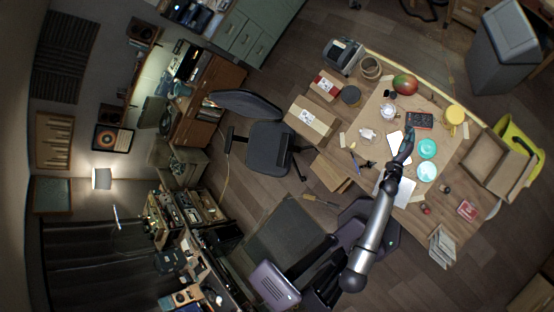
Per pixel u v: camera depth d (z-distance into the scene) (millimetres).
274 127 1661
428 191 704
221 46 1809
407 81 704
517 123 855
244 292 2238
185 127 2294
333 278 787
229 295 1492
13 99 661
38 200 1262
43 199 1322
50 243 1119
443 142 677
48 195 1406
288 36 2213
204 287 1616
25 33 530
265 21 1907
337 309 1642
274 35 2105
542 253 547
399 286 1352
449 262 513
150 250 1917
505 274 773
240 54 2014
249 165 1790
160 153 2472
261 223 2257
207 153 2904
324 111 904
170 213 2015
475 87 1038
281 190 2135
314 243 1872
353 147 905
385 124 833
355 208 1446
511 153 434
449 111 592
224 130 2718
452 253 527
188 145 2503
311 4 2046
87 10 1056
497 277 819
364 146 886
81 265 1223
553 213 540
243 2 1605
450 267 1121
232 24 1713
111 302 1163
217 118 2602
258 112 1393
